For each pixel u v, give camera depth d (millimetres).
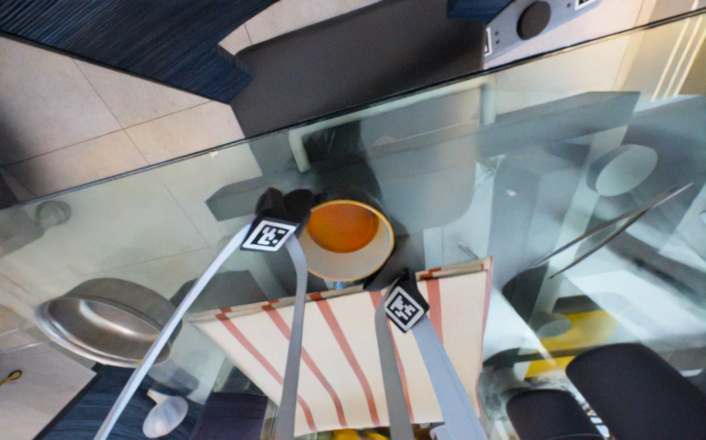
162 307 228
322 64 362
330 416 389
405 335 275
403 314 119
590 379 292
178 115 817
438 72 369
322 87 379
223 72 307
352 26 337
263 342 278
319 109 397
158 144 872
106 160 905
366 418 380
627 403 258
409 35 343
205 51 254
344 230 163
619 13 674
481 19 330
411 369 322
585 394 299
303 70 366
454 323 258
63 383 1968
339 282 162
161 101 792
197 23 215
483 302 239
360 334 272
